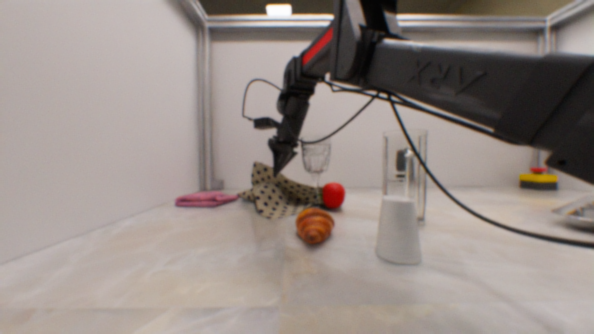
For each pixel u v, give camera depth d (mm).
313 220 321
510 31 843
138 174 492
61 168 327
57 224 320
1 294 200
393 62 221
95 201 383
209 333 155
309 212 338
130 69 470
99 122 393
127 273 236
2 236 258
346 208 523
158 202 565
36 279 225
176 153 655
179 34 677
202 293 201
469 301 186
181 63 688
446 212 478
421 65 191
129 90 467
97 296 197
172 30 637
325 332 155
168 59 616
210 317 171
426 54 187
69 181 339
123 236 348
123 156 449
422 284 212
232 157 857
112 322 166
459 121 208
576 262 250
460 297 192
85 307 182
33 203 291
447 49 172
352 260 263
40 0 300
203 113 819
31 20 289
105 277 229
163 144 589
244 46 841
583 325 158
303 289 206
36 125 295
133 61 479
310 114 853
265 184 553
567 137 110
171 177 627
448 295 195
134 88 481
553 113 118
